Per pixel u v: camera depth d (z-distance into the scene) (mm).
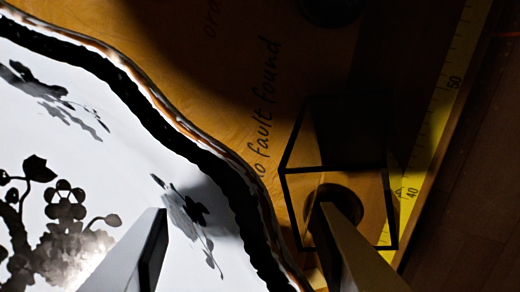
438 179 1397
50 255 171
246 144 447
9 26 120
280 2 378
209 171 119
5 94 154
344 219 133
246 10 387
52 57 122
